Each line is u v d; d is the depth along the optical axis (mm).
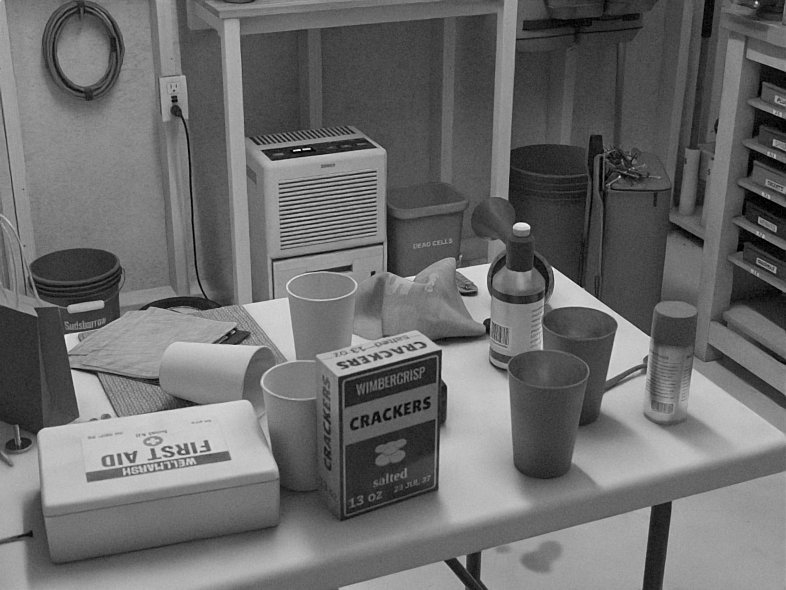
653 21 3828
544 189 3426
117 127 3283
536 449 1311
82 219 3342
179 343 1464
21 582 1163
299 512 1271
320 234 3205
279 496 1236
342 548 1215
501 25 3147
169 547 1215
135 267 3458
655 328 1403
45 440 1265
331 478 1251
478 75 3656
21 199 3165
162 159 3341
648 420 1446
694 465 1361
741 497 2612
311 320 1484
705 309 3133
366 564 1221
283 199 3123
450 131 3589
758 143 2911
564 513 1303
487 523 1266
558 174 3691
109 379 1524
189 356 1436
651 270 3038
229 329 1618
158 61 3192
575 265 3541
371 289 1678
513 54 3179
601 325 1441
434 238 3420
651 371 1424
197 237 3497
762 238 3051
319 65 3348
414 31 3519
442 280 1661
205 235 3505
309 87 3362
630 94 3900
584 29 3467
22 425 1418
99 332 1631
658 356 1408
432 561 1256
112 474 1206
